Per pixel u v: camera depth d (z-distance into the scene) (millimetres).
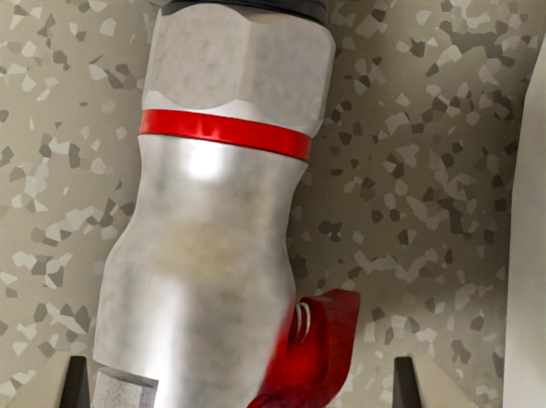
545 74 213
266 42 184
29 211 209
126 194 211
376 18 218
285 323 192
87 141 210
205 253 186
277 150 188
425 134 221
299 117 189
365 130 219
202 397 185
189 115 188
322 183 218
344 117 218
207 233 187
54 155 209
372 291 221
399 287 222
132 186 212
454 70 222
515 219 219
